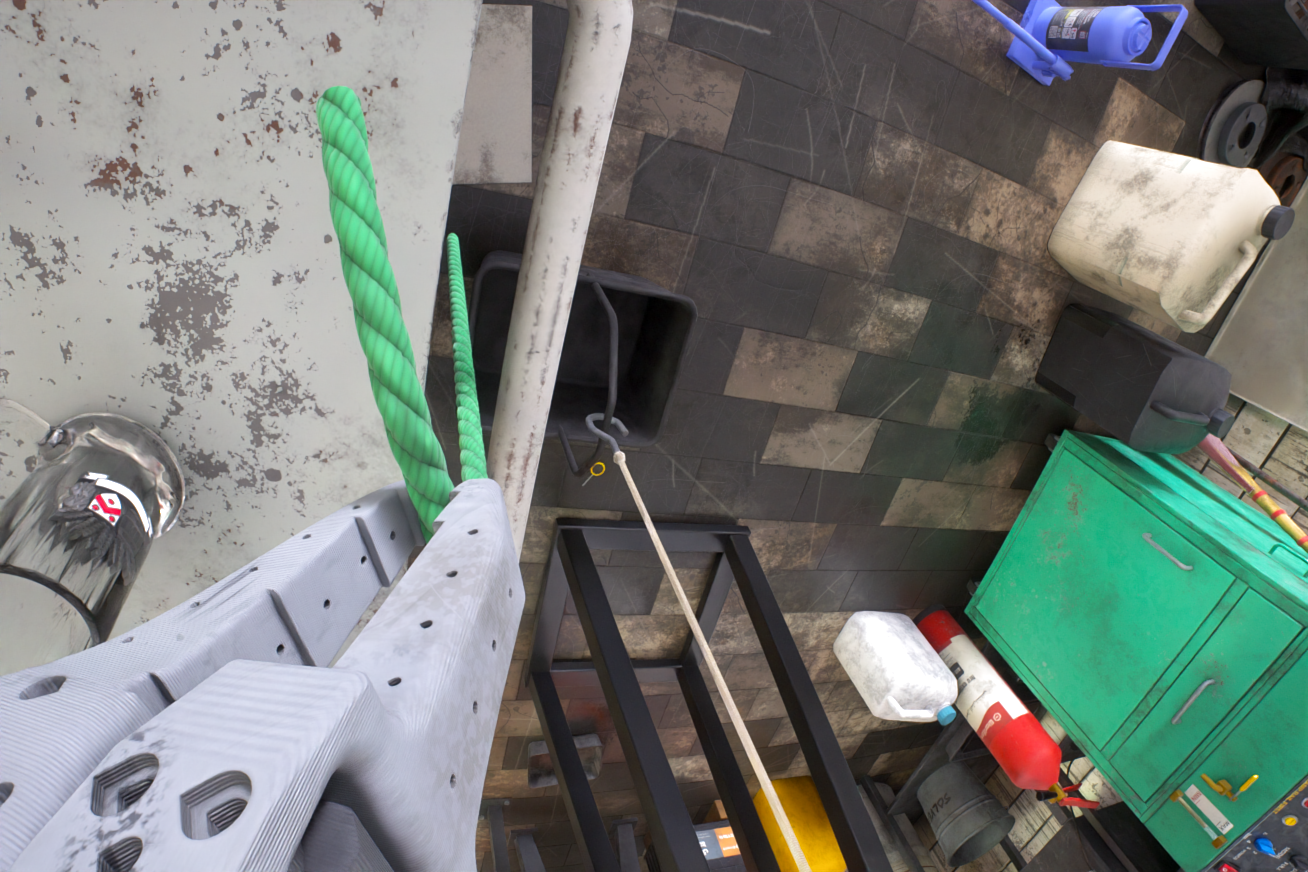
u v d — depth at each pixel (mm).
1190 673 1279
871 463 1591
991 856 2452
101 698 53
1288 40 1147
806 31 1049
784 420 1448
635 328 1234
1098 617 1505
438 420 1218
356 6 155
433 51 166
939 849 2712
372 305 98
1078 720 1520
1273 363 1656
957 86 1169
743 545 1502
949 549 1863
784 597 1742
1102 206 1293
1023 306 1489
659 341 1167
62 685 55
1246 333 1721
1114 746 1422
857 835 961
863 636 1805
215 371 190
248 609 85
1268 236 1075
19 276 159
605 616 1211
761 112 1101
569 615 1553
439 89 172
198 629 81
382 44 162
